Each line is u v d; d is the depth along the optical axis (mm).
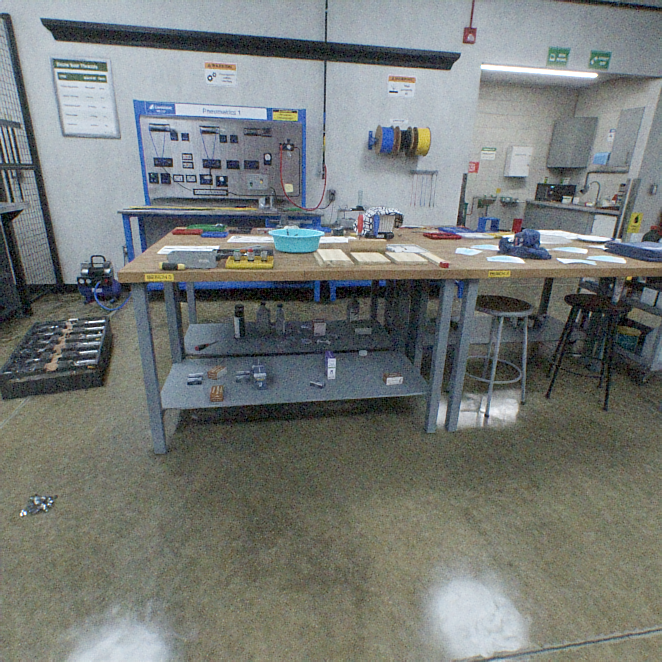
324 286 4851
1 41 3552
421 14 4183
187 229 2757
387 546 1589
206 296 4566
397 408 2520
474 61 4412
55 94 3900
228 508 1742
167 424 2293
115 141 4121
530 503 1821
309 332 3058
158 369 2905
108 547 1548
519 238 2279
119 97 4002
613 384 2899
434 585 1445
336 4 4035
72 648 1223
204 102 4133
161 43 3893
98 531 1614
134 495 1795
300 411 2456
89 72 3891
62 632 1264
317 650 1238
